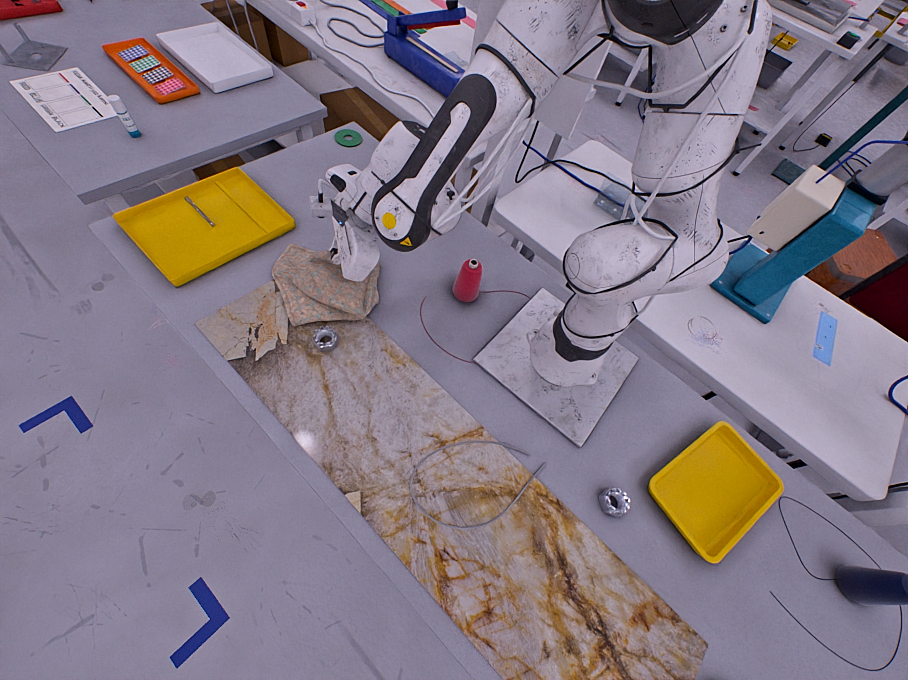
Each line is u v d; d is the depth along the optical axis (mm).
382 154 608
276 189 999
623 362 899
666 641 645
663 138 467
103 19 1226
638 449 808
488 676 586
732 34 403
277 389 743
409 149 590
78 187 900
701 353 989
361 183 648
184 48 1219
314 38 1248
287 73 2199
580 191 1235
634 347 938
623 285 531
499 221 1145
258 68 1233
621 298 563
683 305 1062
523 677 590
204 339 771
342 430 726
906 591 649
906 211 2518
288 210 971
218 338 774
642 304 1039
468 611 620
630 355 912
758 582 717
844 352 1073
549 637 621
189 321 784
